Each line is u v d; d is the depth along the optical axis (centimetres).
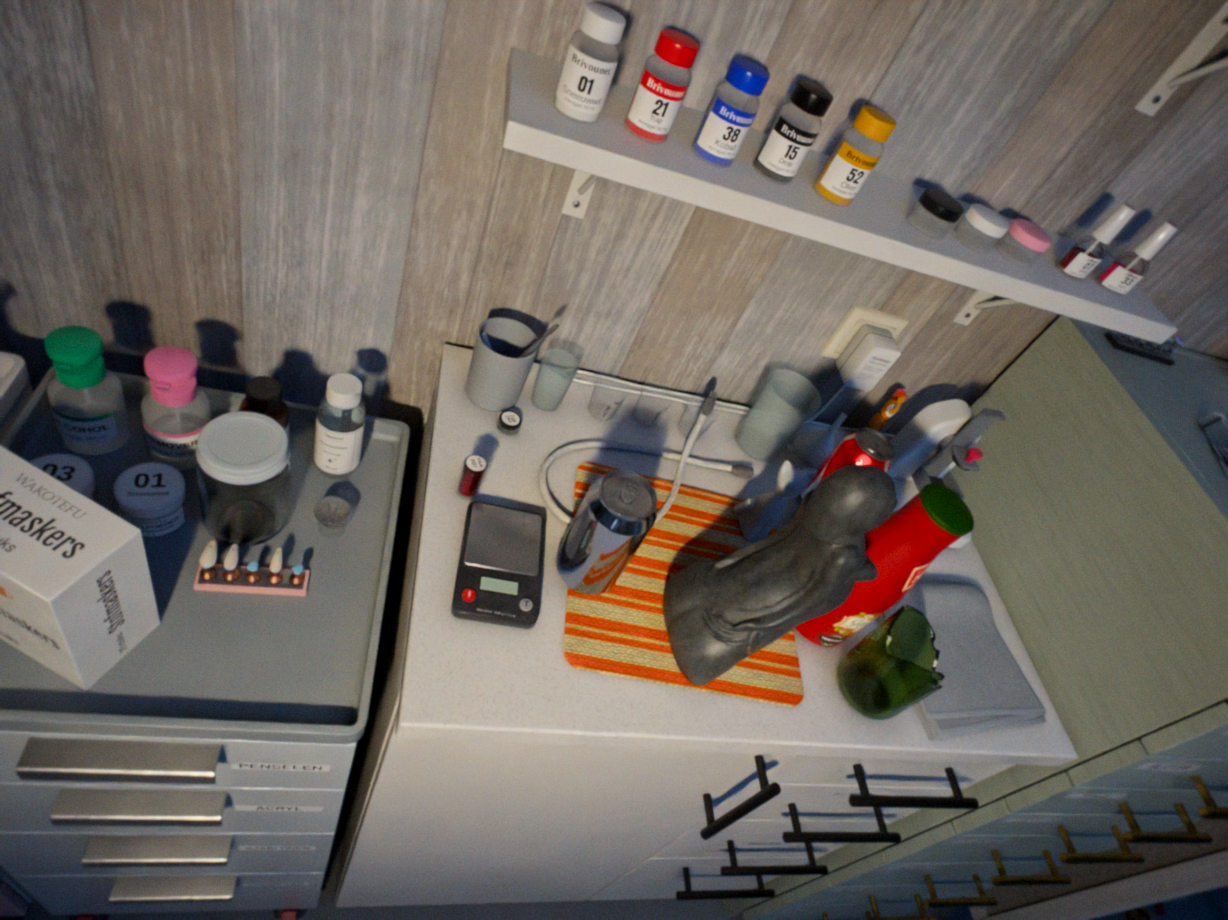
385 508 80.9
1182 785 82.9
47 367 86.2
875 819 99.6
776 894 126.3
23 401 76.5
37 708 57.7
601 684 64.4
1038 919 132.0
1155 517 75.9
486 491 74.1
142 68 62.8
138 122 66.1
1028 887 135.7
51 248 74.7
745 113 58.4
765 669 71.0
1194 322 95.9
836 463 83.5
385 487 82.8
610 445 83.9
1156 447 77.1
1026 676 83.5
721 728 65.6
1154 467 76.9
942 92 70.0
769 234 80.5
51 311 80.4
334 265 78.9
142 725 57.3
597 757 71.5
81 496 54.8
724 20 63.7
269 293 80.9
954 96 70.4
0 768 61.9
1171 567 73.6
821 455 94.8
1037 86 70.4
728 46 65.3
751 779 81.1
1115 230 71.3
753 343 92.4
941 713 74.3
